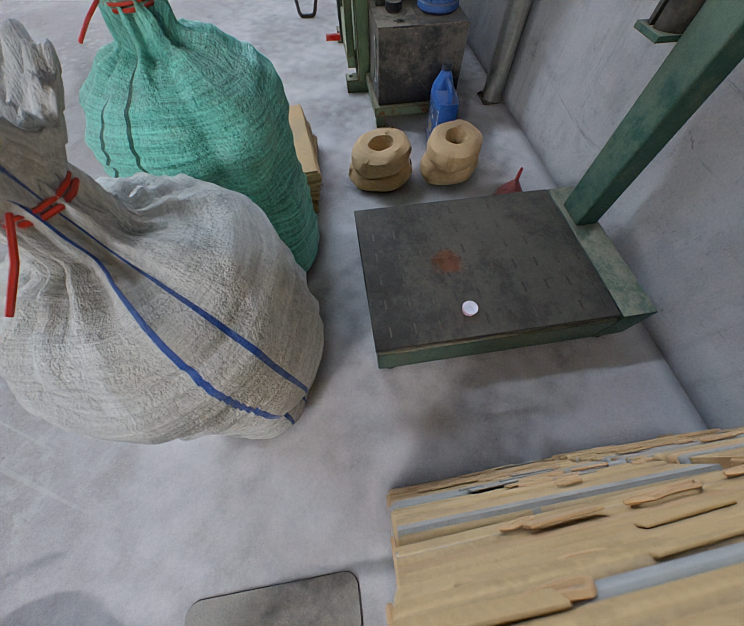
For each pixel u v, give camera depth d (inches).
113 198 12.79
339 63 69.04
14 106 9.73
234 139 22.18
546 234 35.17
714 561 5.73
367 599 25.78
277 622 24.92
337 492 29.46
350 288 40.51
